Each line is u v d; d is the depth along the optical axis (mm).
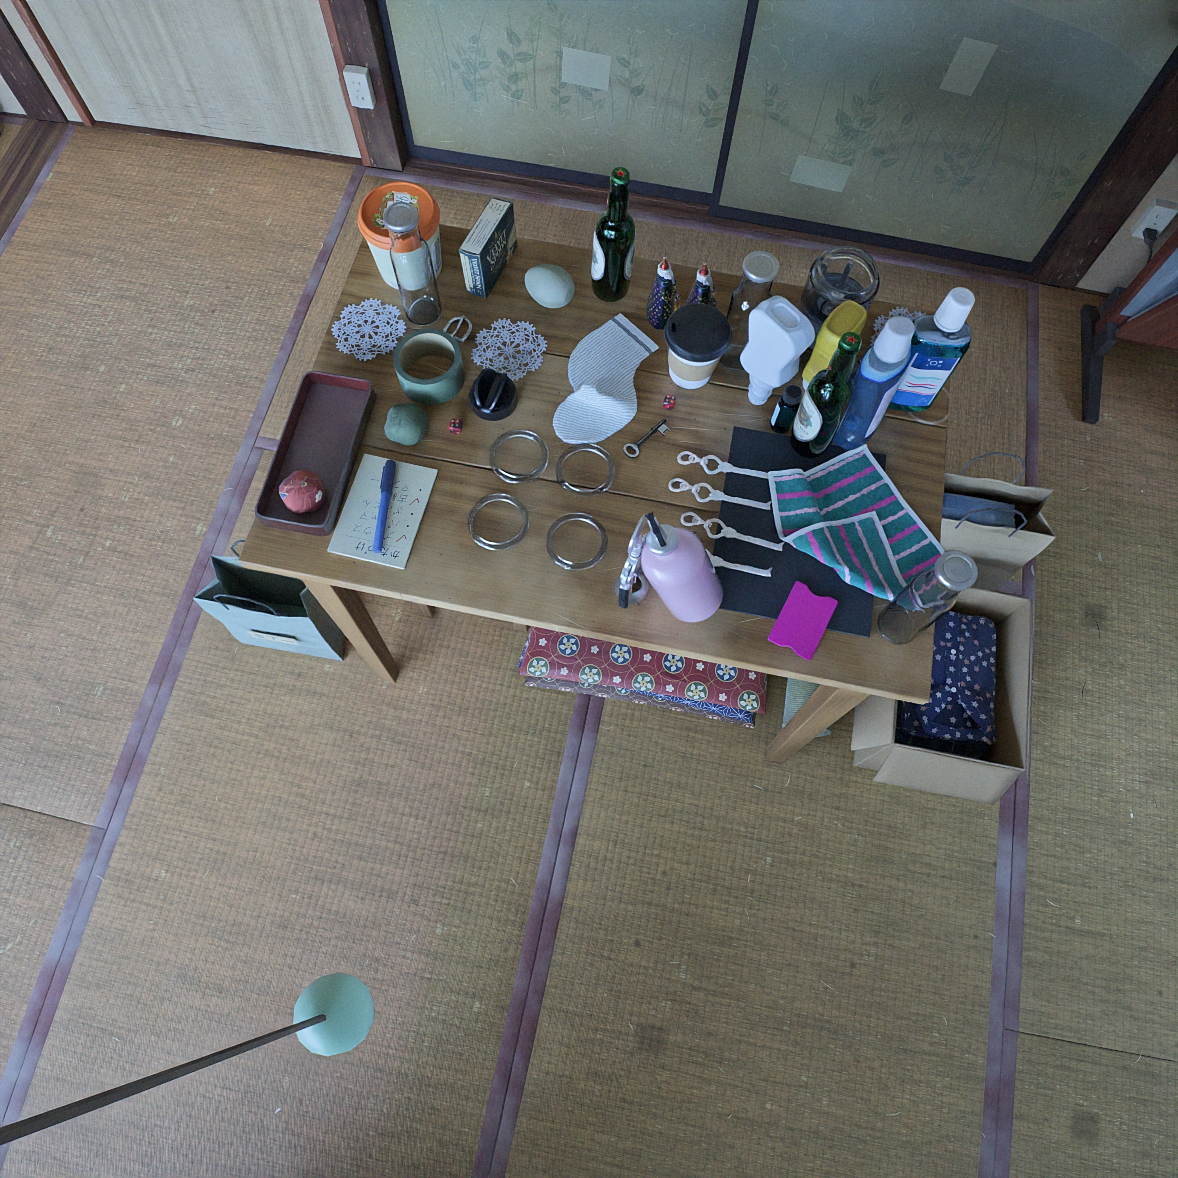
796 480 1159
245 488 1947
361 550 1133
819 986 1597
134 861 1661
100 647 1813
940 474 1187
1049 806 1717
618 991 1592
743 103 1918
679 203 2255
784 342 1061
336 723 1763
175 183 2268
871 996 1591
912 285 2170
